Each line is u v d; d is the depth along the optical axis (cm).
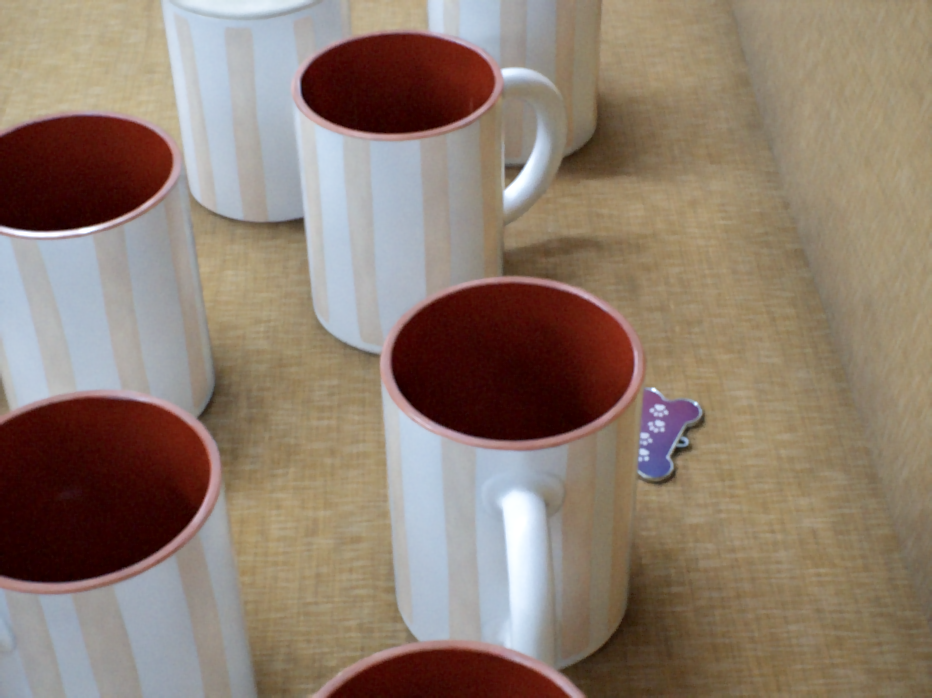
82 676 47.6
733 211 77.5
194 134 75.5
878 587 59.5
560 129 71.9
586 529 52.4
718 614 58.5
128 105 85.9
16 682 48.5
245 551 61.1
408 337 54.1
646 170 80.1
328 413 66.8
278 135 74.1
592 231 76.2
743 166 80.4
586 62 78.5
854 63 70.2
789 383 68.0
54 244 58.0
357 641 57.8
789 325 70.9
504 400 58.5
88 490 53.6
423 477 51.5
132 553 55.7
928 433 59.2
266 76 72.1
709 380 68.1
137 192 65.7
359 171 63.5
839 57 72.2
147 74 88.3
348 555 60.9
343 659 57.2
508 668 43.4
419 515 52.9
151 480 53.2
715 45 89.7
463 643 43.6
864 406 65.9
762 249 75.2
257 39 70.9
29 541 53.4
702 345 69.9
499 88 64.9
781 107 80.4
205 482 50.1
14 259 58.7
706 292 72.7
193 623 48.5
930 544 58.4
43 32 92.3
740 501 62.8
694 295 72.5
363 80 69.2
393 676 43.6
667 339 70.2
